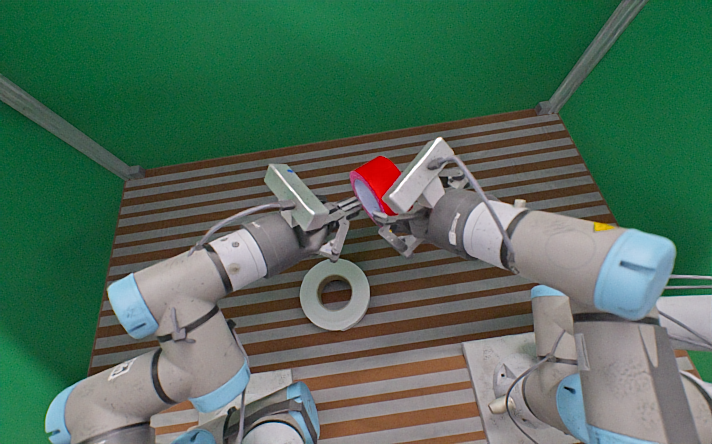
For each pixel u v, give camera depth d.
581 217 0.718
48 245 0.615
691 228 0.552
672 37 0.535
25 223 0.578
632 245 0.195
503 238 0.250
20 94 0.582
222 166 0.850
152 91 0.629
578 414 0.386
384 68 0.657
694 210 0.543
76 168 0.706
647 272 0.189
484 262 0.692
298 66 0.623
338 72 0.650
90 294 0.692
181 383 0.285
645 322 0.242
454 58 0.658
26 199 0.586
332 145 0.852
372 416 0.589
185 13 0.500
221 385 0.294
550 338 0.450
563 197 0.741
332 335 0.653
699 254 0.546
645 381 0.226
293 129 0.796
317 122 0.784
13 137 0.580
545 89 0.789
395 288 0.683
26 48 0.516
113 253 0.766
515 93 0.787
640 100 0.609
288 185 0.314
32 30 0.492
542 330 0.465
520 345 0.605
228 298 0.700
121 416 0.280
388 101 0.750
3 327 0.518
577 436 0.389
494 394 0.575
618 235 0.205
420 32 0.590
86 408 0.277
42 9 0.467
